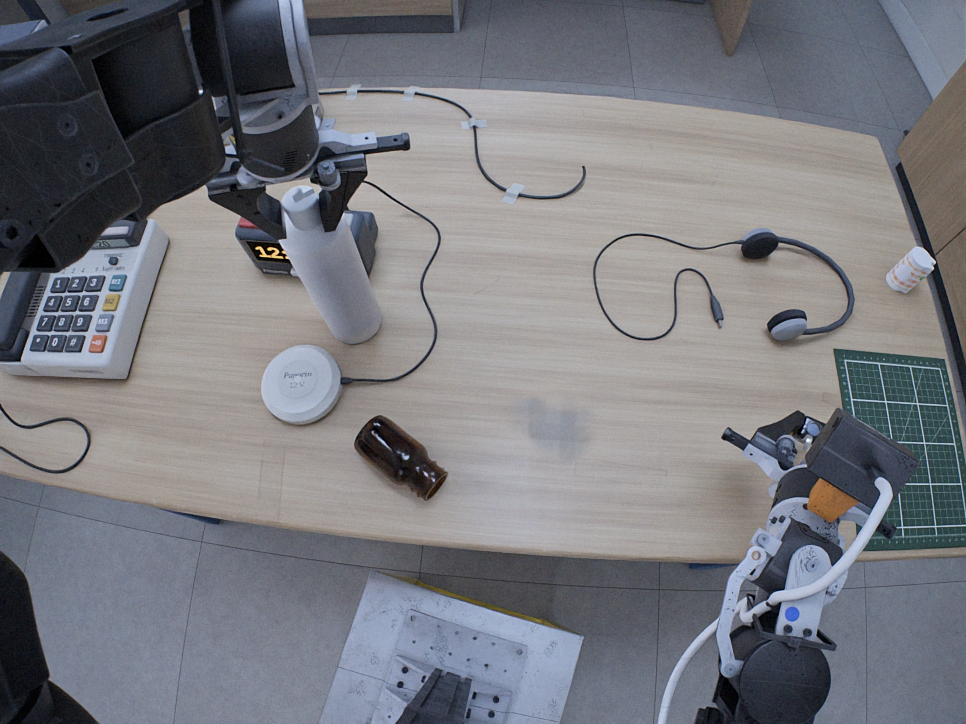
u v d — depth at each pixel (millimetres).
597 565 1290
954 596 1188
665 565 1282
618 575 1278
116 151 160
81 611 1253
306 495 541
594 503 530
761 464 439
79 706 181
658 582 1267
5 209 128
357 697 777
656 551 509
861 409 554
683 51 2036
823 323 600
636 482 536
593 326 606
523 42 2064
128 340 592
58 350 556
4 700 140
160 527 1348
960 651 1128
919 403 553
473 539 520
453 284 633
